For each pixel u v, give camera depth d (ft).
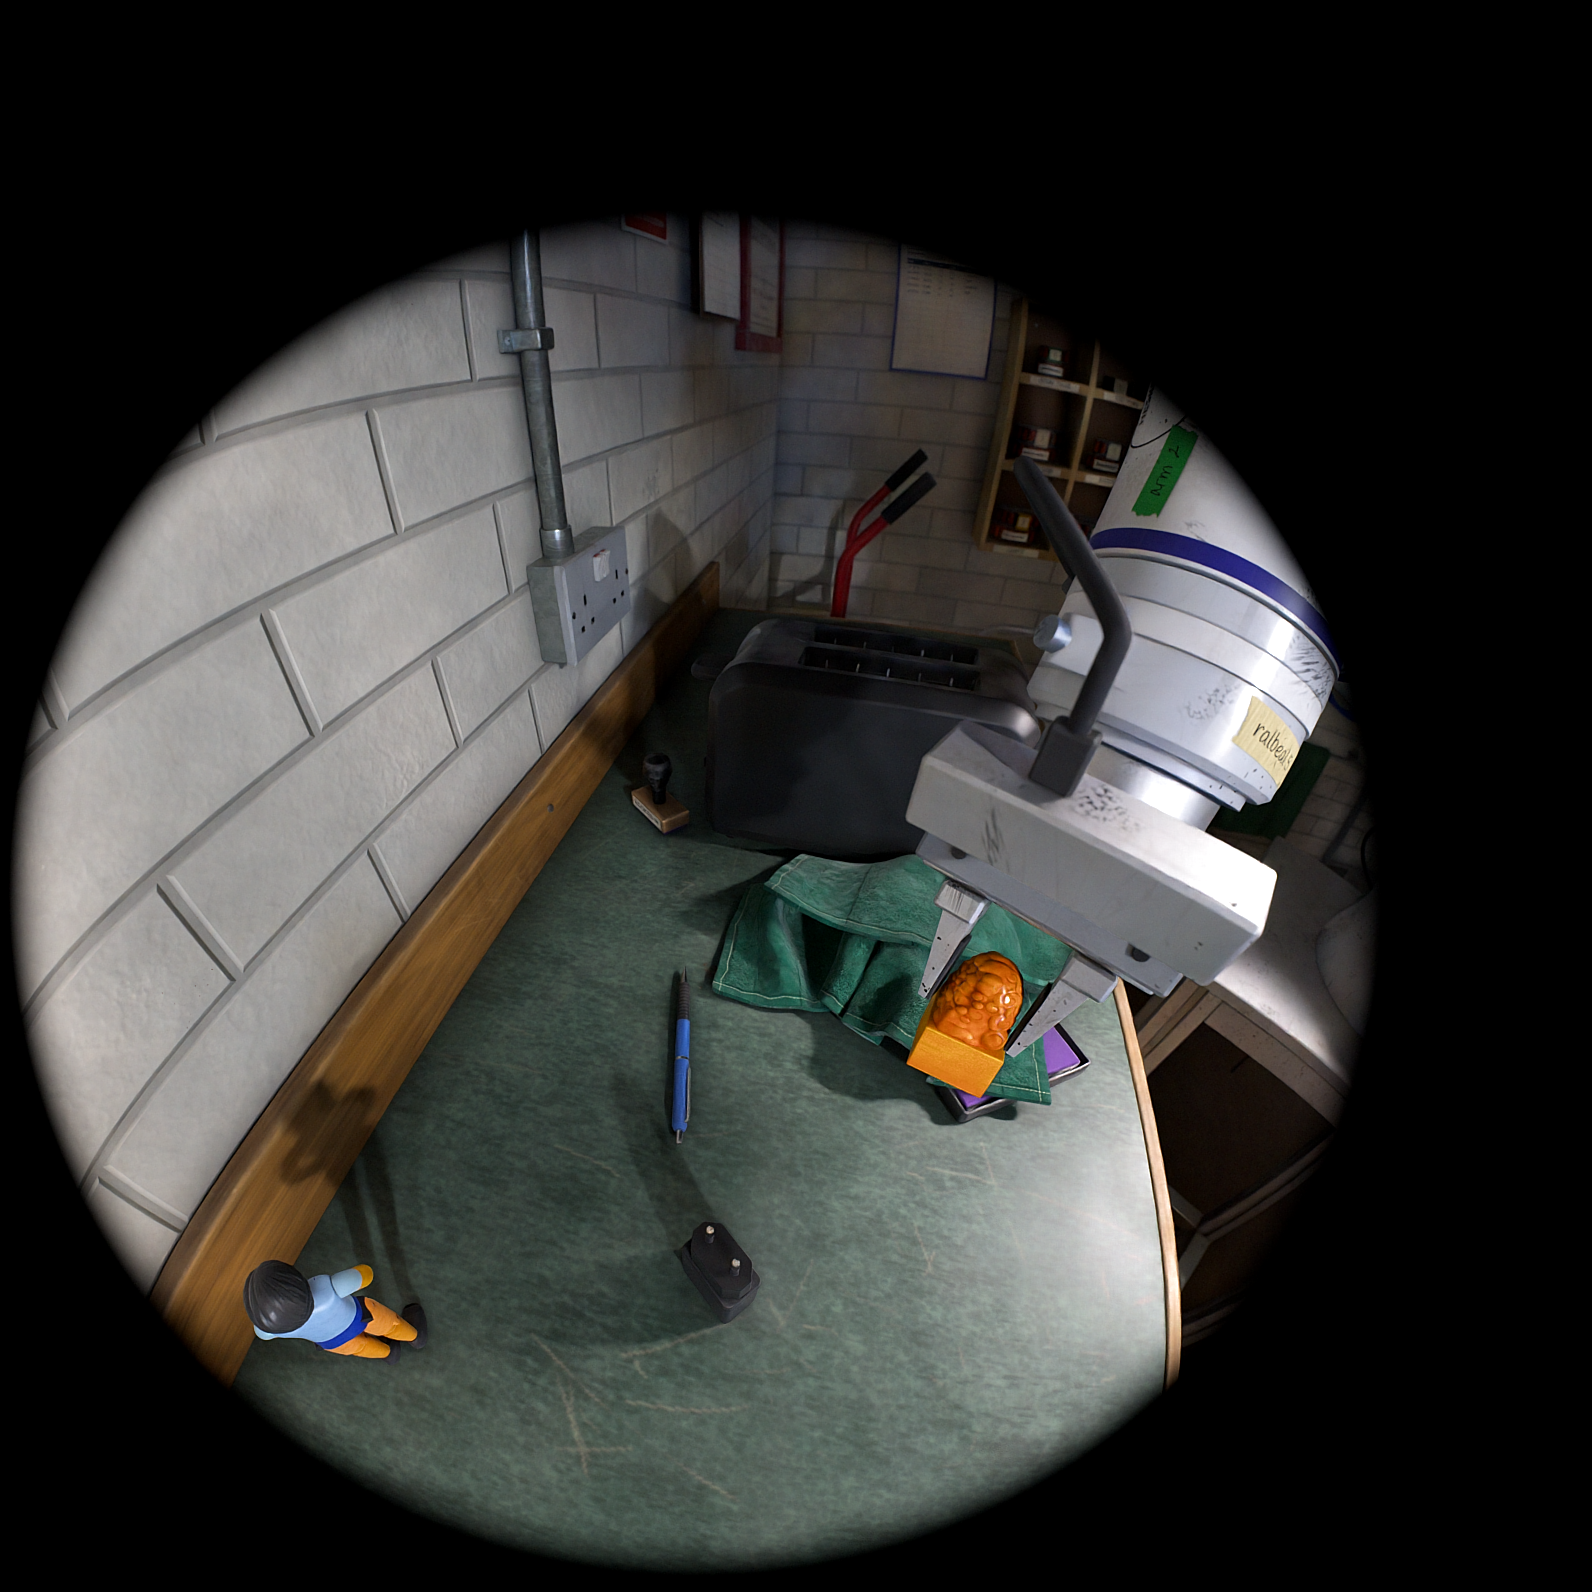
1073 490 4.210
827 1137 1.244
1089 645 0.571
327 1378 0.904
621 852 1.908
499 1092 1.323
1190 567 0.488
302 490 0.852
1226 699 0.499
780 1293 1.032
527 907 1.736
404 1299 1.015
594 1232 1.112
